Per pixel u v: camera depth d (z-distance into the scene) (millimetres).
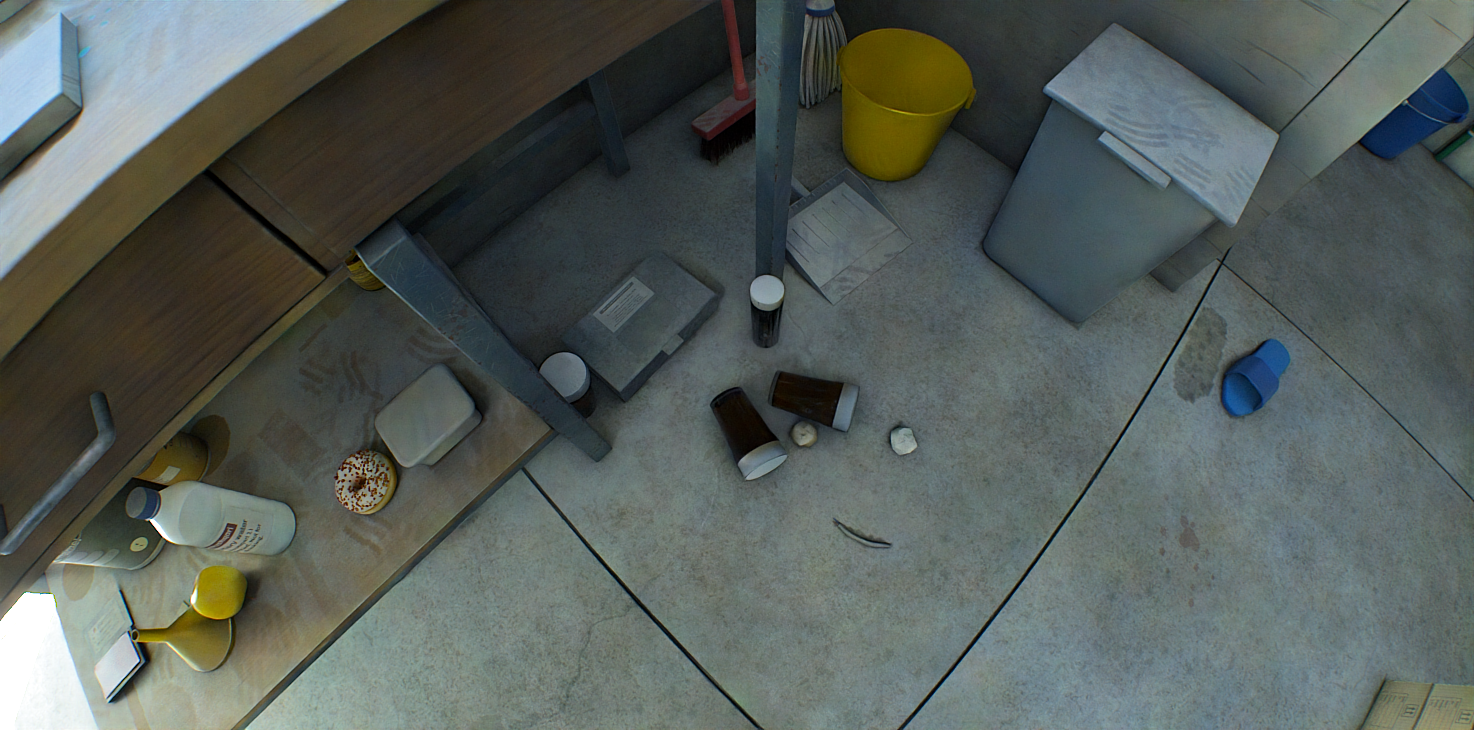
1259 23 668
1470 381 1045
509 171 1001
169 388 297
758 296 915
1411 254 1198
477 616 896
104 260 223
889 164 1177
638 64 1158
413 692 842
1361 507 938
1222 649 851
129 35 229
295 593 676
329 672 848
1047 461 997
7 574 252
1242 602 881
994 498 973
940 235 1188
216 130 215
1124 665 852
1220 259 1174
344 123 292
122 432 283
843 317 1112
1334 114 663
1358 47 580
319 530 711
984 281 1144
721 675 866
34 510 225
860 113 1076
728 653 879
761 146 729
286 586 679
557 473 995
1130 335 1096
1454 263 1191
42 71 201
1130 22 823
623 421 1033
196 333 293
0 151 182
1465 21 454
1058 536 944
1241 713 805
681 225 1199
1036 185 923
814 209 1209
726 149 1282
